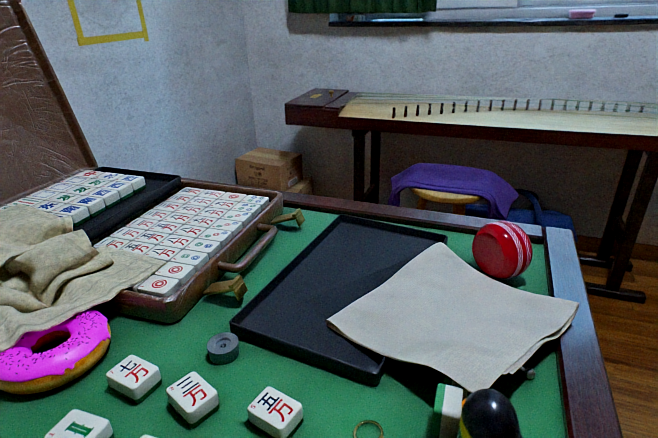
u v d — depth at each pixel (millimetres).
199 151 1942
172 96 1737
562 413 394
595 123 1528
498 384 421
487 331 443
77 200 678
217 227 645
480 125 1599
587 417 375
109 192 703
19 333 431
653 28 1619
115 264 558
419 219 698
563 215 1847
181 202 725
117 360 458
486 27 1791
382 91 2044
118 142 1520
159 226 651
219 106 2036
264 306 523
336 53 2042
